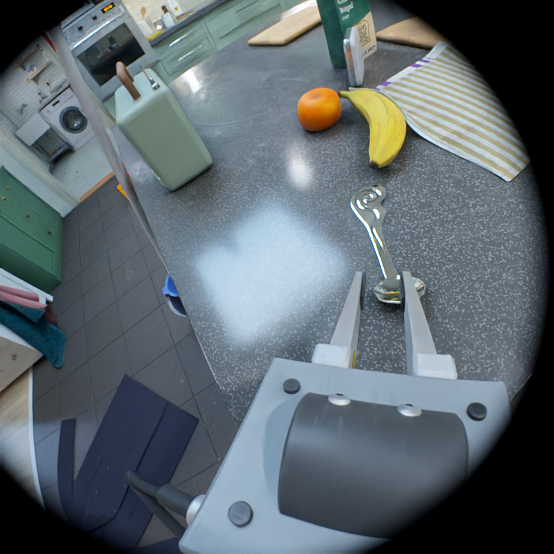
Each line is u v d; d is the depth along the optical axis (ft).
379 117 0.955
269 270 0.933
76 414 4.730
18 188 8.063
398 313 0.687
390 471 0.166
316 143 1.191
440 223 0.760
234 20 6.765
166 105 1.140
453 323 0.616
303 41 1.958
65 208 9.806
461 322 0.609
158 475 3.530
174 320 4.940
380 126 0.932
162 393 4.245
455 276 0.668
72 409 4.833
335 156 1.096
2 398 5.960
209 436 3.594
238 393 0.754
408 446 0.174
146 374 4.566
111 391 4.686
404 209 0.836
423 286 0.651
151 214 1.451
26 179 8.564
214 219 1.204
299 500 0.184
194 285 1.043
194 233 1.211
